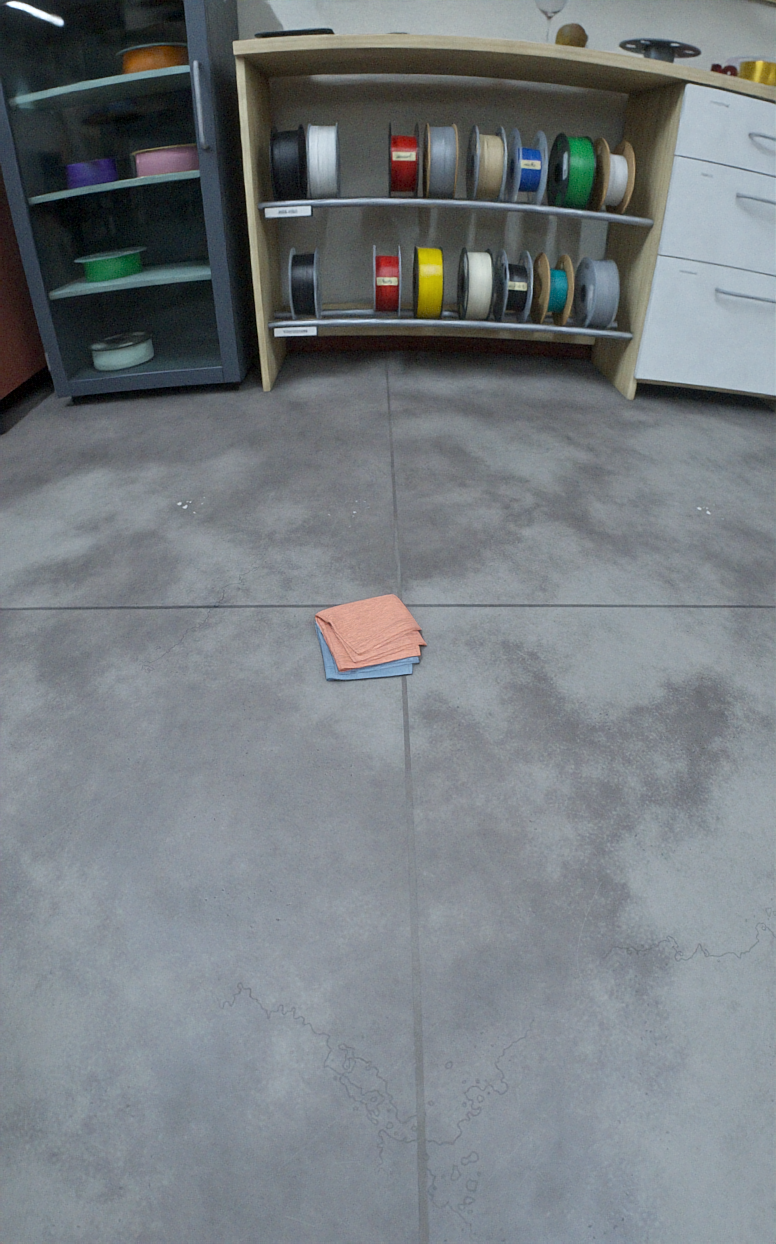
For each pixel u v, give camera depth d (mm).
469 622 791
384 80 1199
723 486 1105
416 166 1125
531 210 1182
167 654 747
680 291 1229
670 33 1059
